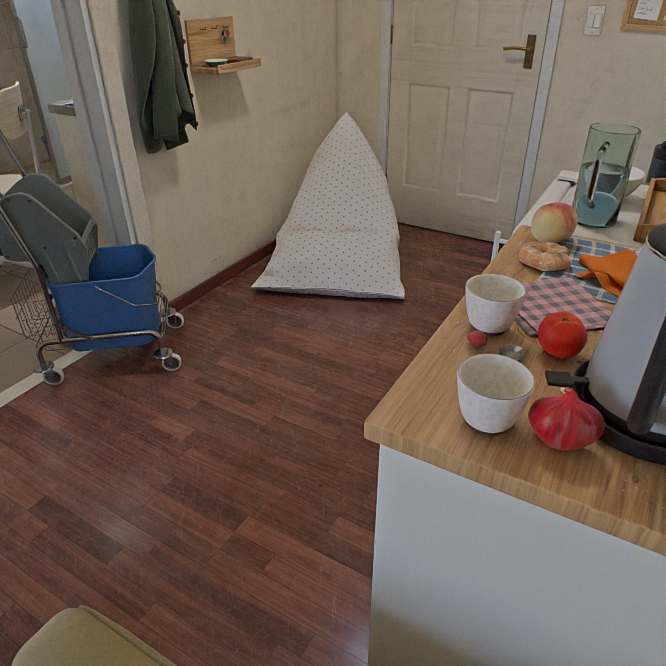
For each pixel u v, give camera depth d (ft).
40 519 5.098
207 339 7.652
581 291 2.893
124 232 7.168
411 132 10.146
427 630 2.596
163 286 7.928
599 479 1.837
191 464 5.688
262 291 8.806
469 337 2.447
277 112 9.086
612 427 1.981
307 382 6.832
